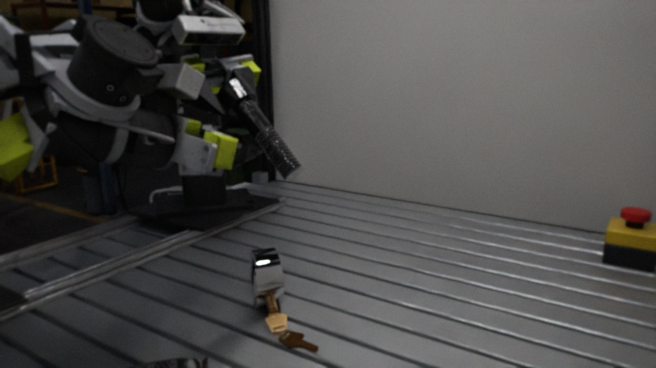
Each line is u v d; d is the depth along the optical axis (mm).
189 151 472
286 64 1197
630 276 733
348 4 1075
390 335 591
